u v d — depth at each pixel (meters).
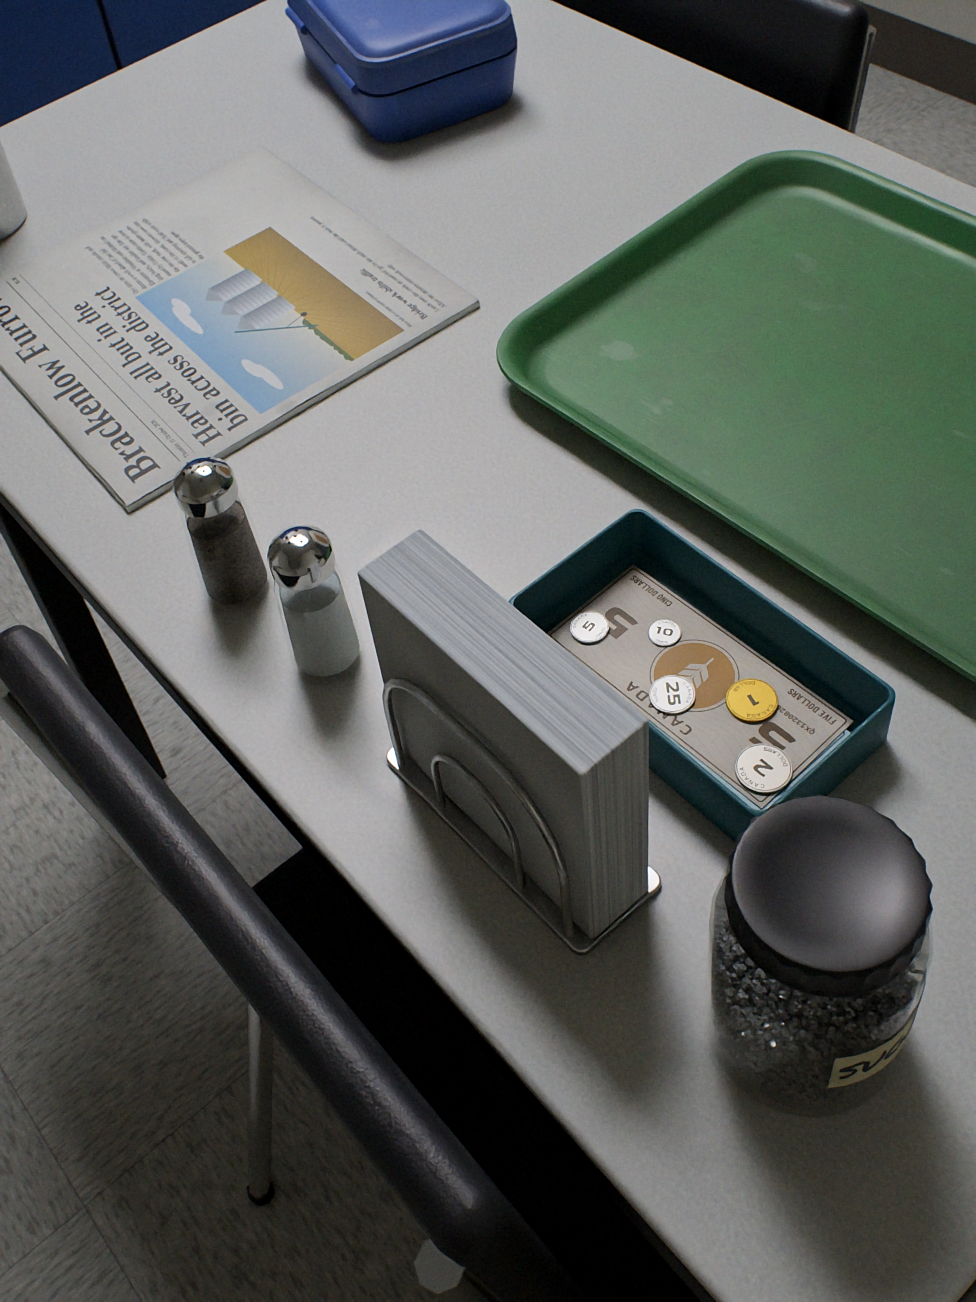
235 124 1.087
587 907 0.569
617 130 1.021
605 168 0.989
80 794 0.759
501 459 0.799
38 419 0.869
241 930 0.551
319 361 0.869
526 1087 0.558
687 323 0.857
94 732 0.627
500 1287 0.517
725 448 0.780
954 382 0.796
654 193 0.962
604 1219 0.787
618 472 0.781
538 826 0.541
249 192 1.009
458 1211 0.471
